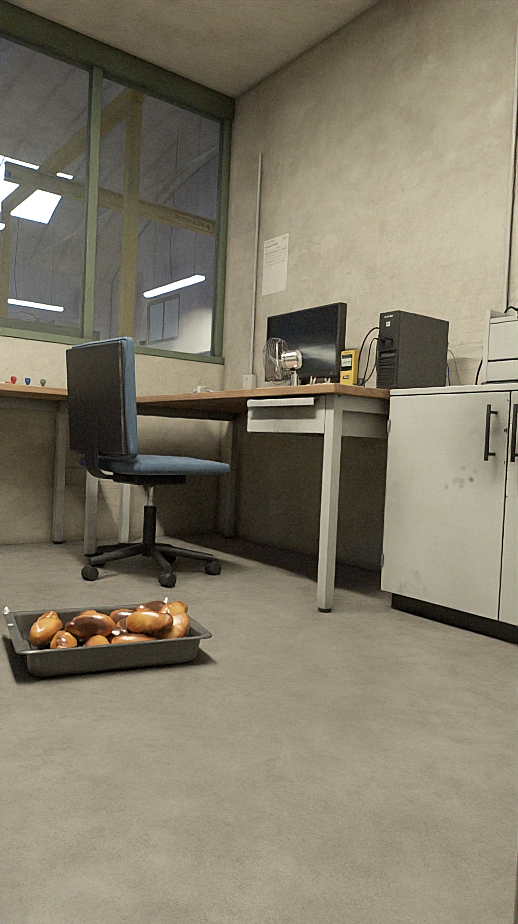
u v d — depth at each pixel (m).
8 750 1.124
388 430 2.231
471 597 1.970
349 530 3.081
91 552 2.989
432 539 2.087
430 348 2.444
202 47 3.400
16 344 3.209
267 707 1.358
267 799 1.004
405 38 2.867
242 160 3.821
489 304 2.513
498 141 2.495
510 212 2.432
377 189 2.980
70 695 1.375
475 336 2.560
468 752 1.193
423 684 1.533
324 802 1.003
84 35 3.335
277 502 3.508
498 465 1.907
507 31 2.474
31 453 3.278
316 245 3.300
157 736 1.202
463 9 2.631
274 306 3.559
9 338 3.188
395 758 1.157
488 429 1.888
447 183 2.677
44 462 3.319
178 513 3.798
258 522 3.637
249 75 3.638
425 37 2.780
